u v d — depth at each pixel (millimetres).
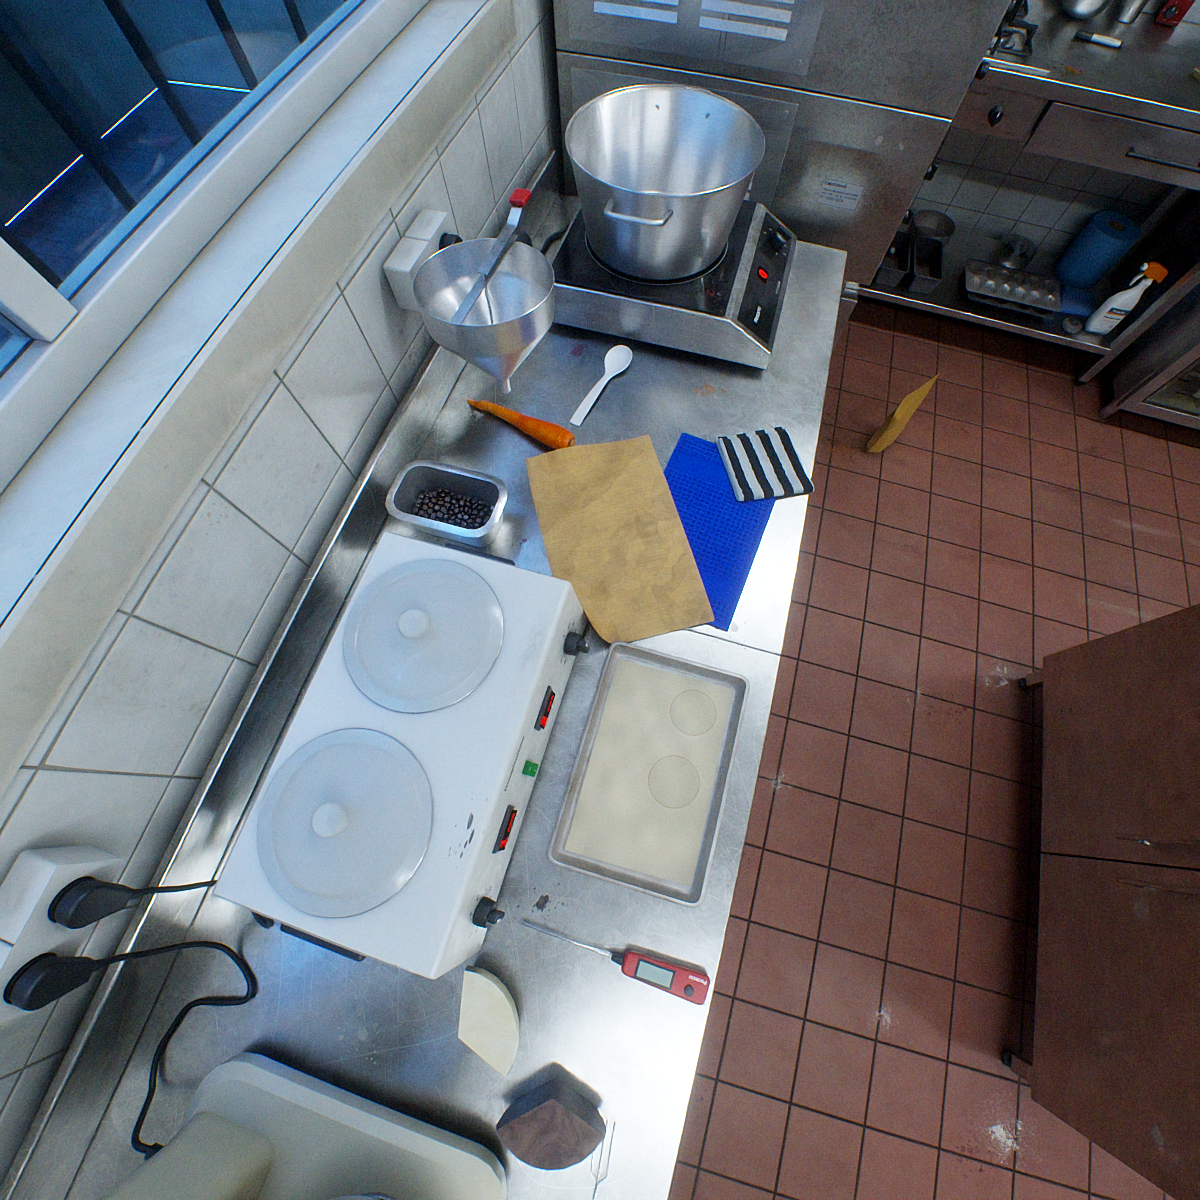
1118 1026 980
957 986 1326
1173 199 1767
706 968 587
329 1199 434
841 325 1227
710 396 879
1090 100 1291
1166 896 967
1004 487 1880
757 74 844
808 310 955
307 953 589
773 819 1480
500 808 544
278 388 558
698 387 886
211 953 588
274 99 538
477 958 590
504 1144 495
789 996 1323
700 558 767
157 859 559
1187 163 1341
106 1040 512
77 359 429
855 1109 1232
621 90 785
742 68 843
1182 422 1853
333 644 583
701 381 891
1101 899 1099
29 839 418
